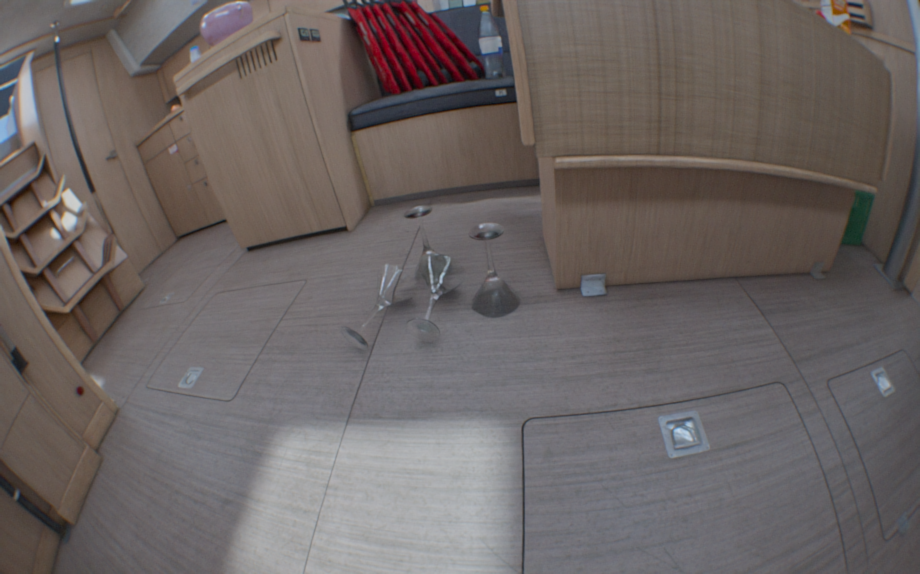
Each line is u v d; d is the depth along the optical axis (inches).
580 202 25.01
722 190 22.04
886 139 9.94
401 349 28.17
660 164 19.13
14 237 22.16
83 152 42.20
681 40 13.79
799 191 19.80
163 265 66.36
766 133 15.98
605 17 14.08
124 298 50.59
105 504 16.13
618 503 15.32
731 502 12.89
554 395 22.04
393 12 39.28
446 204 51.84
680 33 13.49
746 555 10.09
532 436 19.96
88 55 31.17
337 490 18.76
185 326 38.58
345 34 44.93
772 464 13.37
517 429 20.56
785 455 13.34
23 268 23.67
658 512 14.18
